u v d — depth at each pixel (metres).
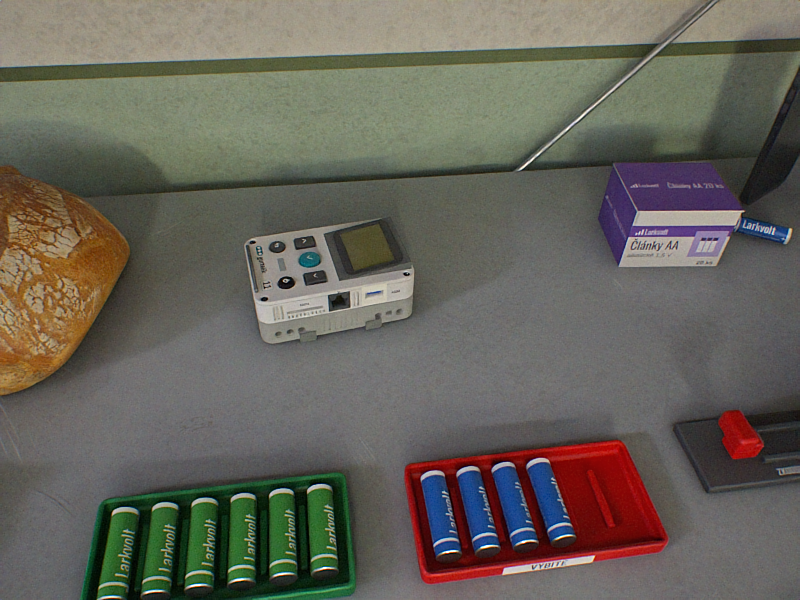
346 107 0.590
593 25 0.572
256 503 0.362
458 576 0.341
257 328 0.475
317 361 0.454
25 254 0.409
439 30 0.554
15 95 0.539
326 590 0.330
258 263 0.462
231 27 0.528
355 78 0.573
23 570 0.344
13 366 0.402
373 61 0.564
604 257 0.544
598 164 0.675
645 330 0.484
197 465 0.392
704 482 0.387
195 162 0.606
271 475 0.389
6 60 0.519
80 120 0.562
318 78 0.568
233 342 0.465
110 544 0.338
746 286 0.523
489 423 0.420
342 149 0.619
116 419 0.415
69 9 0.501
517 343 0.471
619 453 0.400
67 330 0.420
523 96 0.609
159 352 0.456
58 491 0.378
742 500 0.385
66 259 0.427
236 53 0.542
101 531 0.352
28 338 0.399
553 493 0.365
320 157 0.621
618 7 0.564
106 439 0.404
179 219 0.566
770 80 0.637
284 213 0.576
